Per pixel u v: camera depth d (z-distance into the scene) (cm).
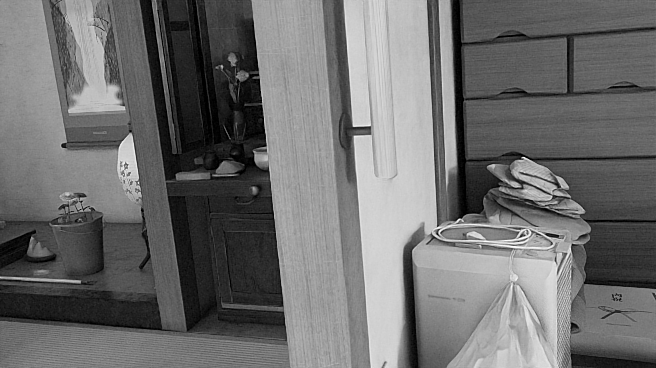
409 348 156.2
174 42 213.8
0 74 365.6
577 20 213.8
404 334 150.8
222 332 235.3
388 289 135.9
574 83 218.7
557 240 148.1
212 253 239.8
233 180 199.6
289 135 98.3
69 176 366.9
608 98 216.4
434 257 145.1
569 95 220.8
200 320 247.5
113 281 267.5
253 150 211.0
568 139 223.7
